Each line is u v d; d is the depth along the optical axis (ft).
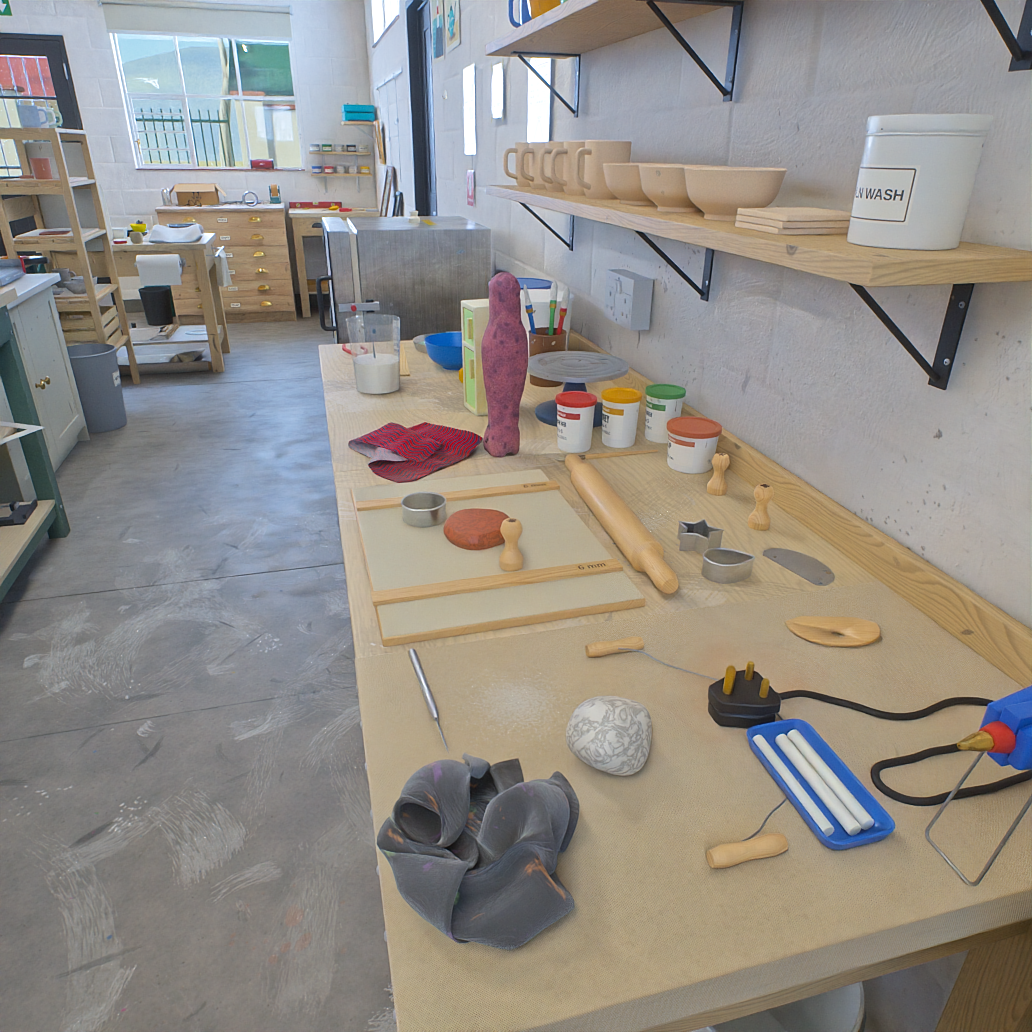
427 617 2.672
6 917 4.705
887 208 2.263
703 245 2.910
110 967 4.425
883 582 2.986
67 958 4.472
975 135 2.144
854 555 3.137
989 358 2.539
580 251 6.210
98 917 4.711
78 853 5.135
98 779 5.736
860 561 3.105
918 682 2.424
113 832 5.295
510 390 3.989
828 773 1.994
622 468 4.050
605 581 2.909
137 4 18.665
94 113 19.542
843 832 1.868
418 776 1.815
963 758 2.121
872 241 2.324
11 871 5.003
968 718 2.271
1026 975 2.262
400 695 2.340
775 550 3.227
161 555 8.883
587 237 6.018
